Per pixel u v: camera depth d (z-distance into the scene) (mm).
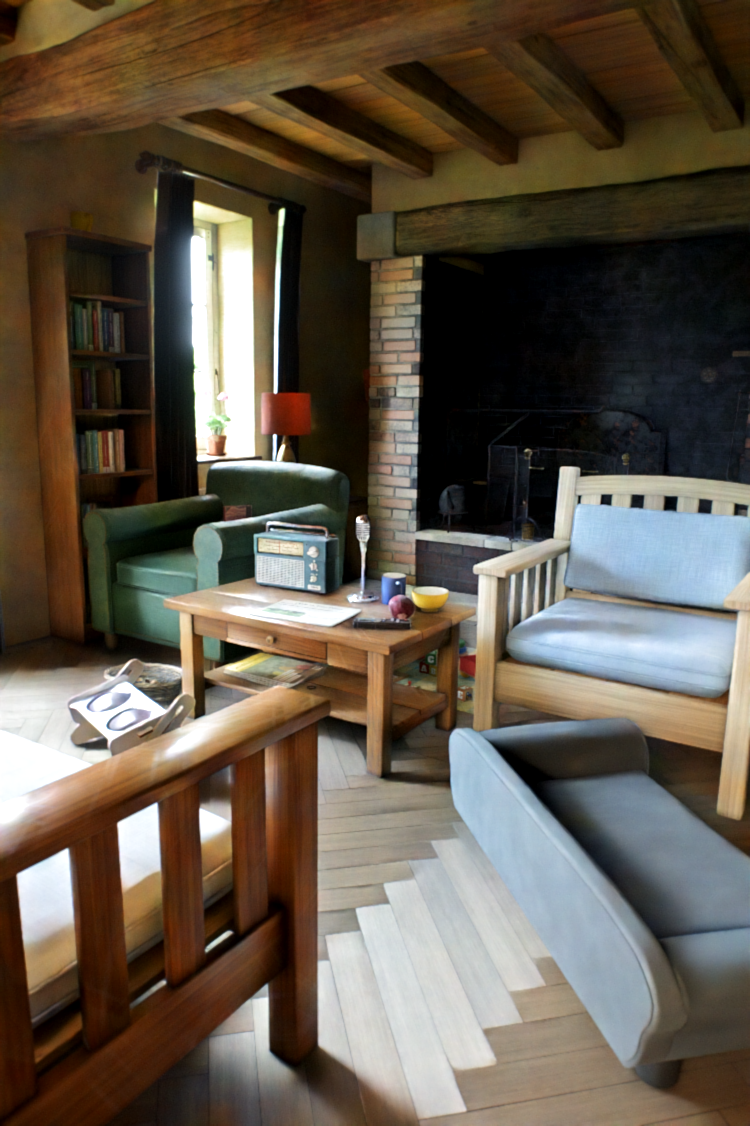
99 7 2546
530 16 1954
